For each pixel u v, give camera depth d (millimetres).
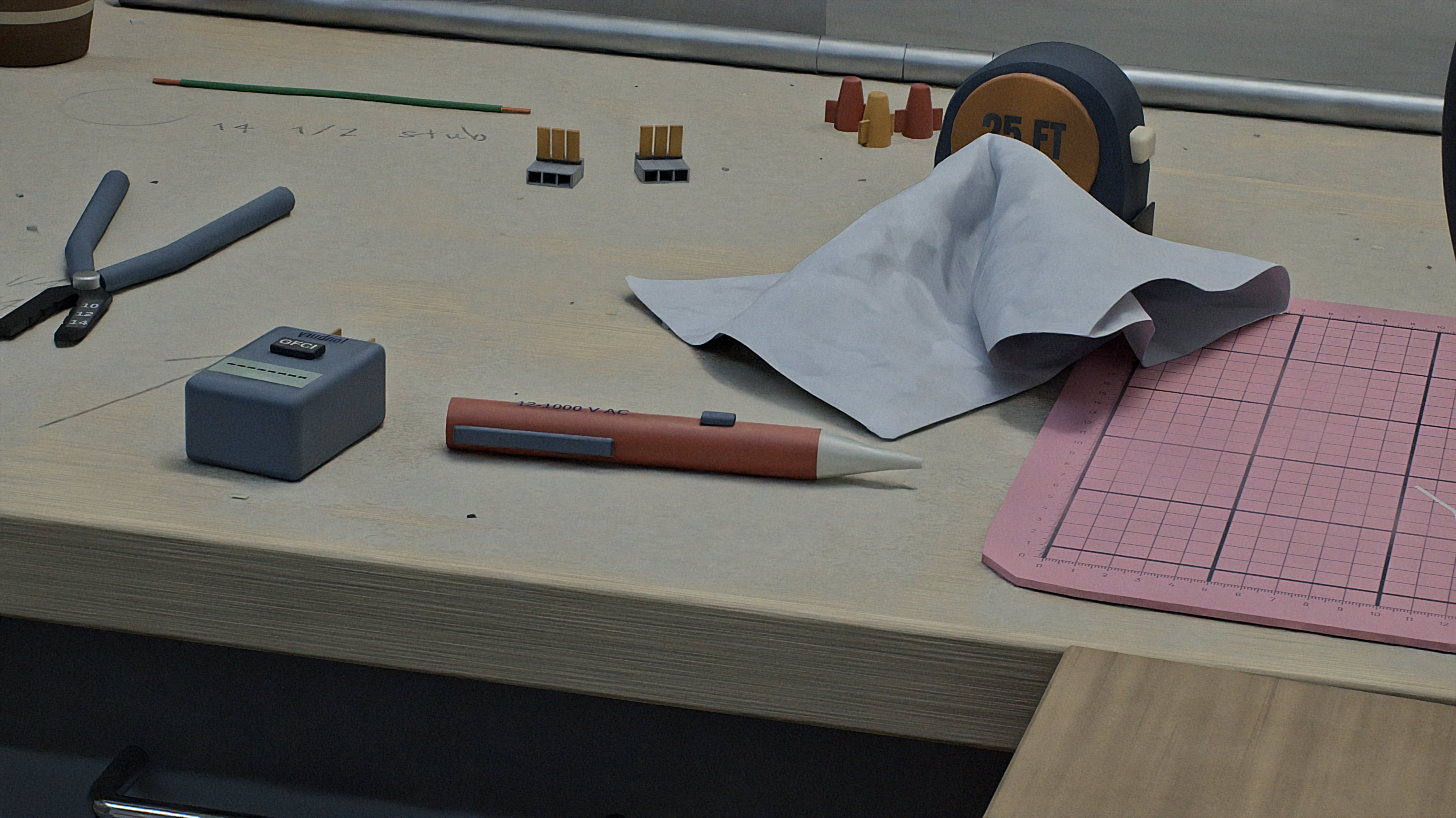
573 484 1065
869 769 1027
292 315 1204
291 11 1586
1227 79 1506
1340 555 1029
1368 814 858
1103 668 934
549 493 1057
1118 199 1298
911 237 1202
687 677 996
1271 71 1541
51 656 1076
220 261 1257
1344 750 892
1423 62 1524
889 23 1572
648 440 1073
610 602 993
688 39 1549
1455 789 874
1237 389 1164
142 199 1324
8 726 1089
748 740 1033
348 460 1076
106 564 1026
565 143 1422
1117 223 1203
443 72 1520
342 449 1080
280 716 1066
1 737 1091
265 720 1067
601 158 1404
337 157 1389
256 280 1238
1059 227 1173
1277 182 1414
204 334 1181
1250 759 885
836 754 1028
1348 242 1339
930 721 984
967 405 1138
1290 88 1499
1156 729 899
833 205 1356
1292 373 1182
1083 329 1107
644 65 1547
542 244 1293
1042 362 1182
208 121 1430
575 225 1317
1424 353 1208
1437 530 1051
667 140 1381
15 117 1424
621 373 1162
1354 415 1145
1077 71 1291
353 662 1019
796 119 1473
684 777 1042
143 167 1364
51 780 1092
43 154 1375
